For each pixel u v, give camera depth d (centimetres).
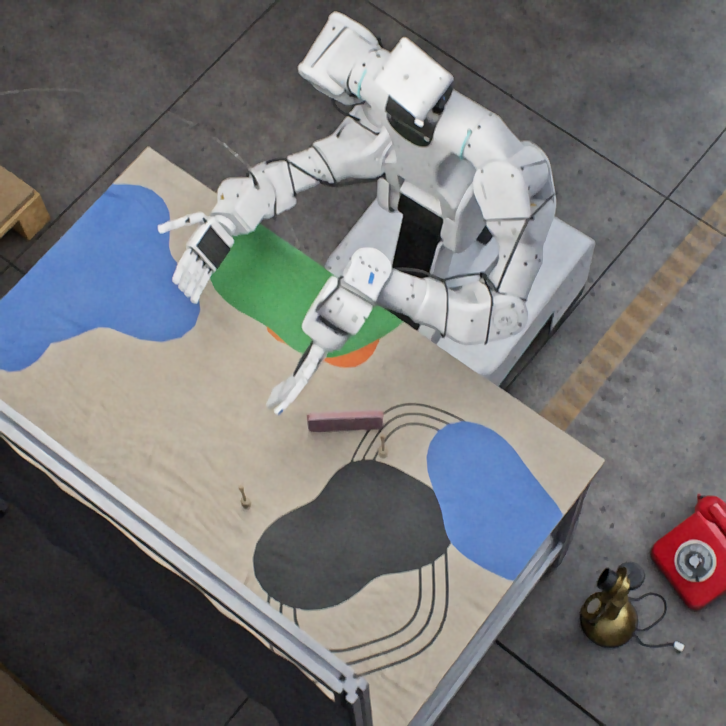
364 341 330.9
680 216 422.9
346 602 307.7
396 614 306.4
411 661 302.6
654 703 369.7
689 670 372.6
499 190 285.2
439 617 306.0
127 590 294.1
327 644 304.4
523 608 379.6
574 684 371.9
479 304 294.1
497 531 312.8
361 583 309.2
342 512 315.3
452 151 291.0
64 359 331.0
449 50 447.1
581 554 384.8
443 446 320.6
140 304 335.9
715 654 374.0
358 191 428.9
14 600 383.9
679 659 373.7
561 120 436.5
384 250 378.5
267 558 311.8
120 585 291.8
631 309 411.9
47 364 330.6
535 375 404.8
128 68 447.3
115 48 450.2
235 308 334.9
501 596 307.4
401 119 292.4
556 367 405.6
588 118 436.5
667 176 428.1
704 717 368.1
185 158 434.6
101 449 322.3
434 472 318.3
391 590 308.4
